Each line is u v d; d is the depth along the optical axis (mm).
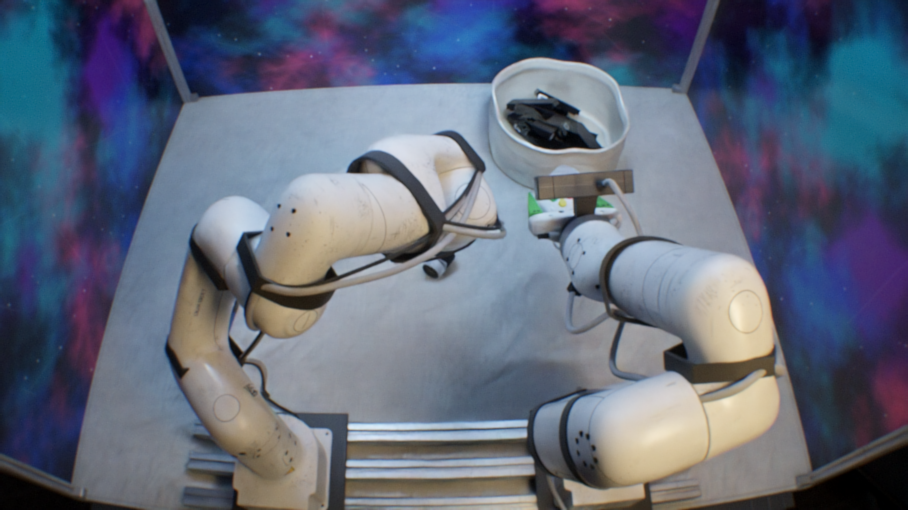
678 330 429
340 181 484
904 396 620
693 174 1210
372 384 935
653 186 1187
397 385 935
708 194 1177
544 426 524
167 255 1080
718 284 394
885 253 672
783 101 927
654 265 470
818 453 815
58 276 831
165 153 1246
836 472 735
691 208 1154
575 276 627
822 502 1552
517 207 1150
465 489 837
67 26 808
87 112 908
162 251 1086
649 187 1185
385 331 992
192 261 558
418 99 1338
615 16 1203
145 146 1153
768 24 942
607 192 684
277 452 659
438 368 953
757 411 395
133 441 859
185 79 1305
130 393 910
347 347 973
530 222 754
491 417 904
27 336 734
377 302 1025
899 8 593
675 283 428
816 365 845
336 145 1250
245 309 493
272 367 949
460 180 639
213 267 529
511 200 1160
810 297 871
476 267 1068
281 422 672
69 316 859
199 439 870
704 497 817
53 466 762
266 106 1331
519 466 833
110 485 811
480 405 916
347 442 857
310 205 456
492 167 1212
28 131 734
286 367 950
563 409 470
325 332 989
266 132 1278
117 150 1031
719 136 1205
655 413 391
